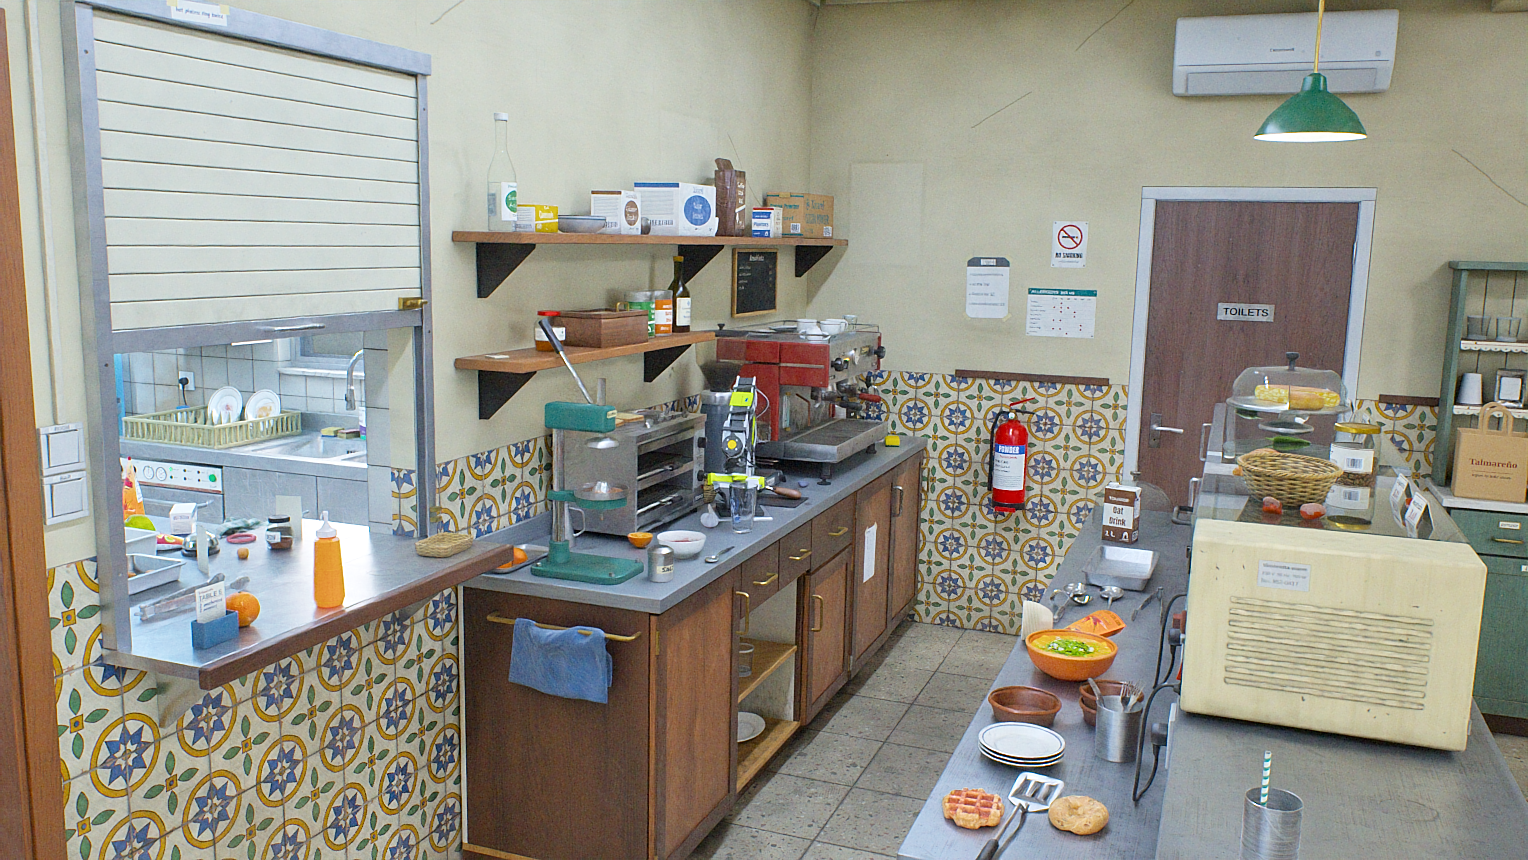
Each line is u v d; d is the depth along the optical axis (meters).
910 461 5.443
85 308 2.159
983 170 5.438
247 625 2.408
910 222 5.588
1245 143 5.043
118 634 2.251
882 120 5.568
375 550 2.991
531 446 3.611
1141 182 5.209
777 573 3.899
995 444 5.458
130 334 2.235
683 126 4.410
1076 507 5.501
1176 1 5.061
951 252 5.541
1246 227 5.101
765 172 5.196
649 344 3.806
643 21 4.061
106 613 2.247
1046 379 5.457
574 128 3.700
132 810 2.356
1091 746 2.224
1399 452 5.000
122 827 2.337
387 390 3.095
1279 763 1.735
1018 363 5.503
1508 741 4.578
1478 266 4.596
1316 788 1.657
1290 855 1.322
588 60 3.746
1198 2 5.032
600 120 3.844
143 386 5.827
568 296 3.744
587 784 3.227
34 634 2.117
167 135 2.282
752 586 3.696
